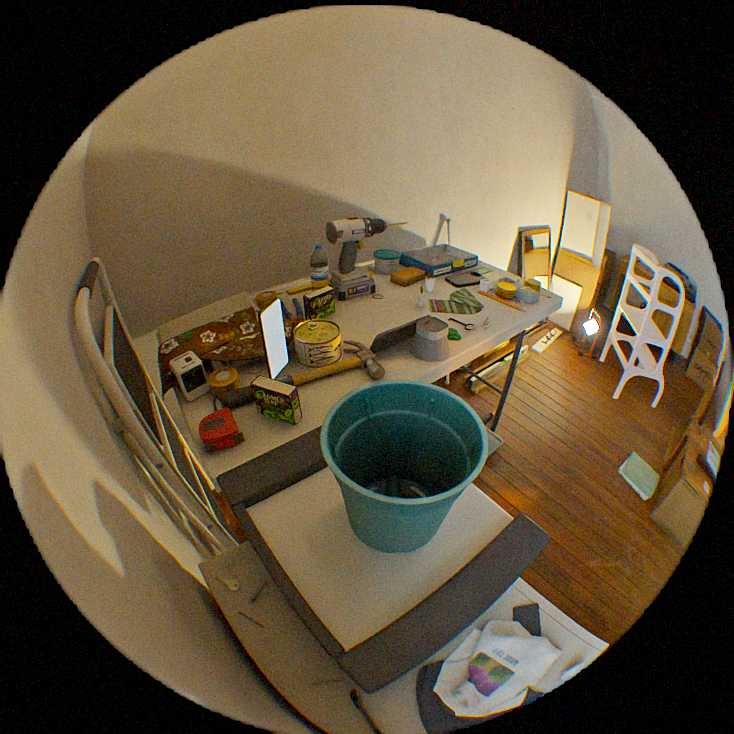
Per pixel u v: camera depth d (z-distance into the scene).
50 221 0.272
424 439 0.426
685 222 1.563
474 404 1.750
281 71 0.702
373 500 0.290
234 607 0.446
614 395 1.739
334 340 0.736
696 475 0.779
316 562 0.376
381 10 0.614
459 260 1.200
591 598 0.853
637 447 1.427
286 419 0.620
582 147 1.899
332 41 0.694
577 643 0.336
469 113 1.179
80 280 0.497
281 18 0.504
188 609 0.349
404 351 0.810
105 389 0.426
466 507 0.436
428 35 0.809
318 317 0.923
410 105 1.017
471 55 0.966
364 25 0.678
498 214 1.655
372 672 0.248
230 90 0.662
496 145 1.378
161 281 0.871
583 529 1.119
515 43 0.960
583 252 2.101
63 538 0.143
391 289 1.086
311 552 0.387
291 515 0.429
